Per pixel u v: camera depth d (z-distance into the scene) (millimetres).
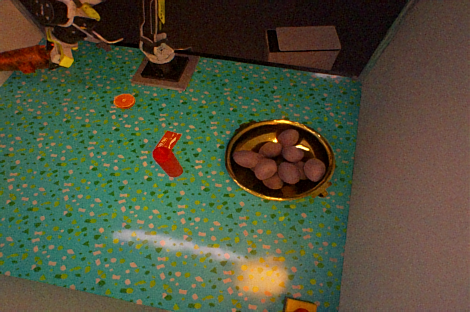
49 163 932
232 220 842
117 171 917
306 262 786
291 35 1838
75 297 672
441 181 454
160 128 993
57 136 980
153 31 898
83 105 1042
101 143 966
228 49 2420
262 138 932
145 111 1028
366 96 982
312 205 862
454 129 457
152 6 840
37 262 789
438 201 448
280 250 801
